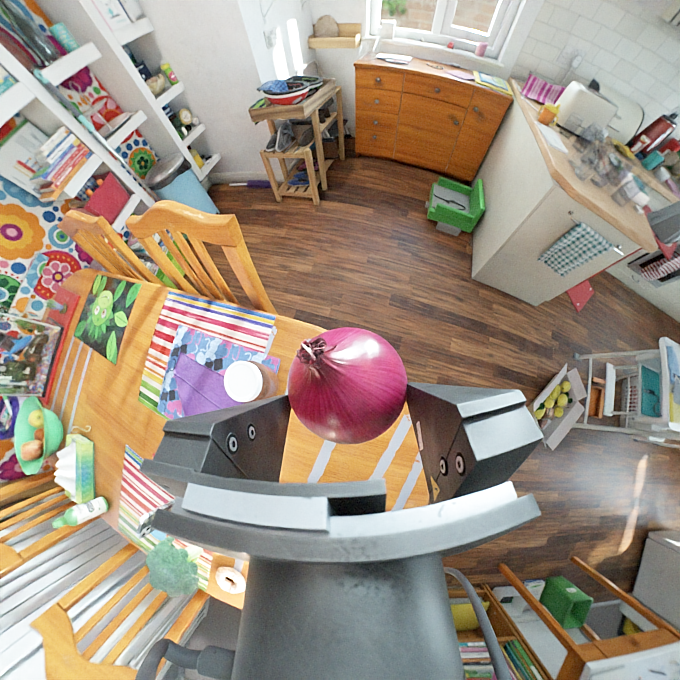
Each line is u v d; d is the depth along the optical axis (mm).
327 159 1458
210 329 530
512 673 360
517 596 831
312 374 129
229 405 488
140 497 426
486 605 742
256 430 100
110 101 517
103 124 549
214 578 379
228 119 953
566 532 947
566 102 481
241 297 1347
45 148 332
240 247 392
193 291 684
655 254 889
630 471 999
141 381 503
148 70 543
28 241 461
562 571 866
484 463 53
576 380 1064
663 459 982
